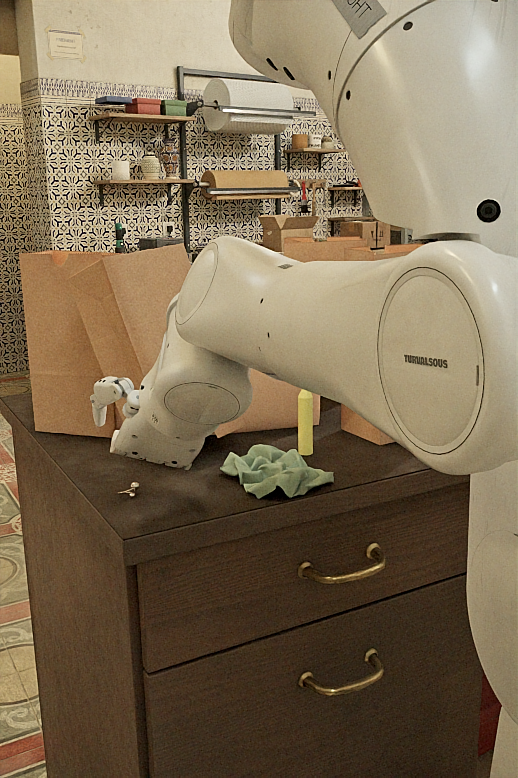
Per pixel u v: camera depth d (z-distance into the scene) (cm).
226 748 88.6
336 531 89.7
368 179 31.6
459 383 27.0
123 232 471.3
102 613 90.8
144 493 85.0
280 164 536.6
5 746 183.9
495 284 25.5
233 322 49.8
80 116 444.6
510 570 53.5
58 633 116.8
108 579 86.3
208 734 86.9
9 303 567.8
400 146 29.4
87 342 102.0
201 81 490.6
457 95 28.3
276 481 81.2
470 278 26.0
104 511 80.4
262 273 49.0
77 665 107.5
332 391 39.1
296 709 92.4
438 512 97.0
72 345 102.8
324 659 92.9
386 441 99.8
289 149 534.3
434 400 28.6
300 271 44.8
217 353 54.5
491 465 27.4
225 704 87.2
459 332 26.7
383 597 95.5
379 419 33.6
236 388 58.6
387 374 31.6
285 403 106.0
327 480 85.8
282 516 82.2
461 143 28.0
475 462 27.2
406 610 97.9
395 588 96.1
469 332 26.1
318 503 84.1
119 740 91.7
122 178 450.5
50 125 434.7
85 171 452.5
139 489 86.2
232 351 51.6
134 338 90.1
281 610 88.2
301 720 93.2
